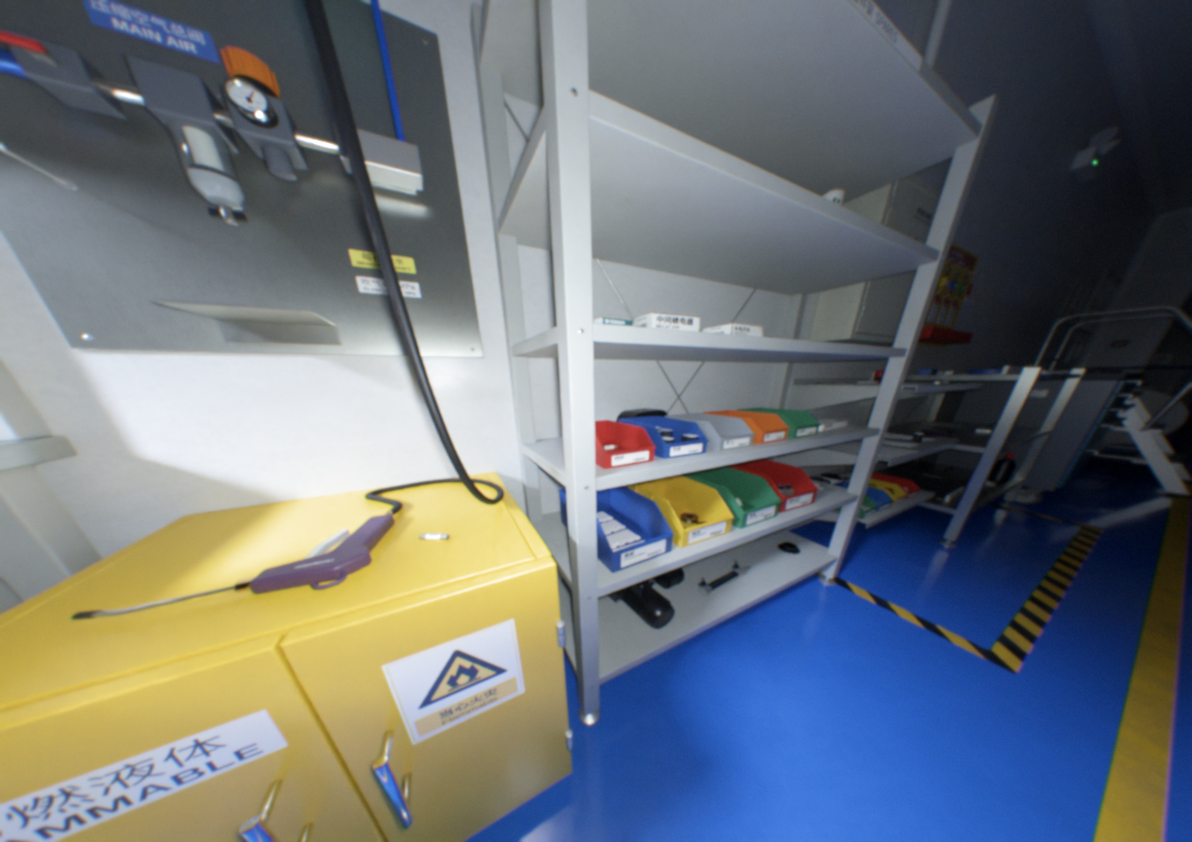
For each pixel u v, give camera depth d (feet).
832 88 1.682
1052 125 4.743
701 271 2.467
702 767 1.851
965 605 3.128
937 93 1.725
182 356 1.463
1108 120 5.683
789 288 2.970
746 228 1.759
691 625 2.417
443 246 1.770
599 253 2.090
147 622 0.903
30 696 0.692
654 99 1.737
